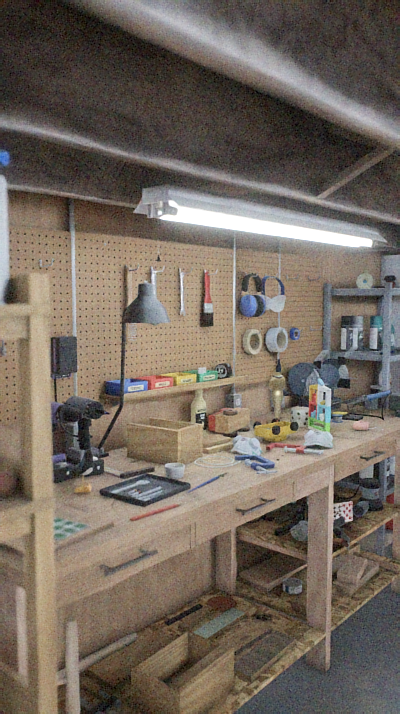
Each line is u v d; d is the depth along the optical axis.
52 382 1.954
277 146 1.574
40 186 1.568
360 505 2.778
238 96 1.442
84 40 1.100
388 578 2.794
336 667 2.391
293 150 1.628
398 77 1.047
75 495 1.680
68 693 1.606
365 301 3.659
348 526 2.579
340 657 2.458
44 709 1.061
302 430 2.529
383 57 0.997
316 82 0.843
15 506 0.996
